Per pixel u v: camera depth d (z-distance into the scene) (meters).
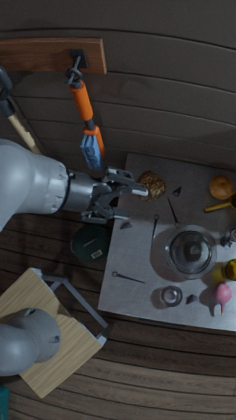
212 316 1.029
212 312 1.032
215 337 1.839
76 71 0.630
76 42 0.605
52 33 0.602
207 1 0.439
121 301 1.063
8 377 1.852
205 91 0.719
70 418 1.767
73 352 1.181
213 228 1.099
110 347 1.871
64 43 0.612
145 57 0.644
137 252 1.098
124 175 0.583
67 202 0.543
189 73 0.666
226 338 1.831
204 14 0.473
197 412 1.736
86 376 1.840
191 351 1.830
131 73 0.719
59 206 0.538
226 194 1.050
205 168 1.151
